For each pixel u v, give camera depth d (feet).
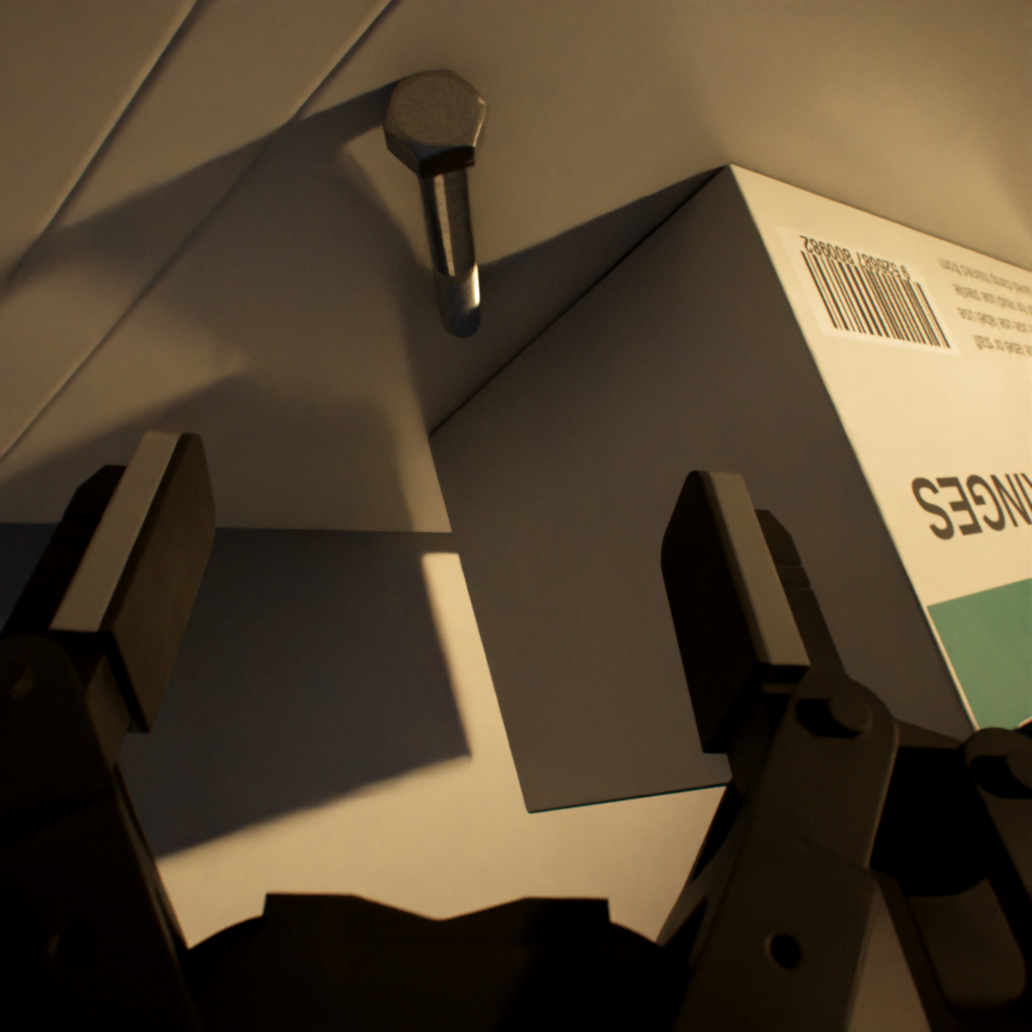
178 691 1.099
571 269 0.651
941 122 0.596
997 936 0.300
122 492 0.329
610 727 0.689
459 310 0.601
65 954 0.199
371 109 0.438
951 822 0.280
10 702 0.253
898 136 0.598
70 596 0.289
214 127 0.420
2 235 0.452
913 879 0.307
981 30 0.511
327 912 0.225
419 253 0.574
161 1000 0.186
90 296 0.521
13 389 0.598
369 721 1.318
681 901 0.296
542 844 1.503
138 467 0.340
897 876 0.310
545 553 0.748
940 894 0.309
